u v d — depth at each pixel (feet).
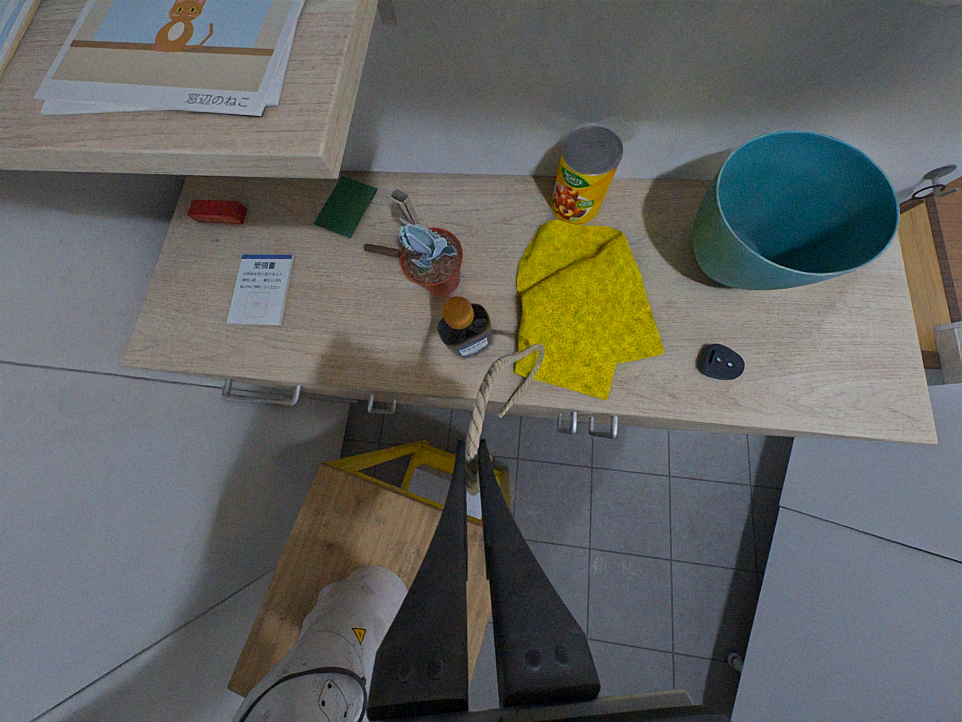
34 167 0.629
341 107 0.568
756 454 3.942
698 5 0.944
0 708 1.404
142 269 1.797
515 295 1.514
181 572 2.165
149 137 0.559
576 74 1.162
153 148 0.553
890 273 1.397
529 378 1.368
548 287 1.359
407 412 4.400
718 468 3.942
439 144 1.524
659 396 1.362
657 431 4.091
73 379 1.551
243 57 0.569
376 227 1.656
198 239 1.729
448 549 0.392
